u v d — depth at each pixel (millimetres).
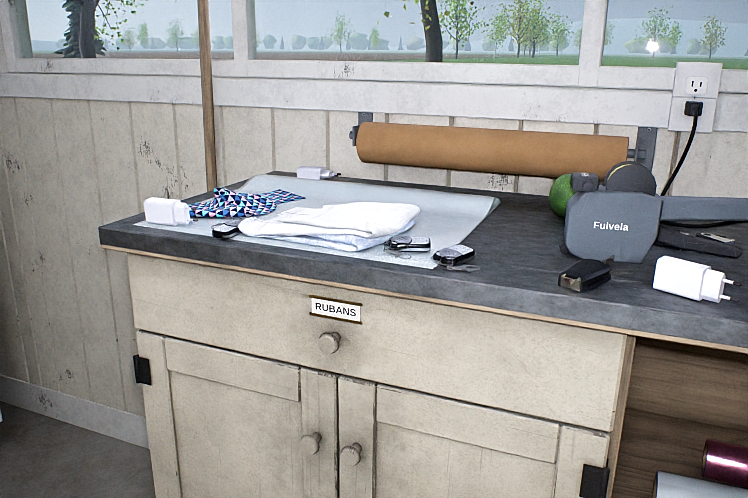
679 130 1074
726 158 1100
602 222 823
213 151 1476
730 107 1069
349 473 958
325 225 915
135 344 1819
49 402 2047
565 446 805
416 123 1307
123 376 1878
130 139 1619
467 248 838
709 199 798
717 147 1101
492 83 1274
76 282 1847
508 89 1208
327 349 873
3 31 1758
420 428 885
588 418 782
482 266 817
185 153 1561
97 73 1667
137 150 1619
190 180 1578
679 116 1068
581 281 726
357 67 1376
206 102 1440
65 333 1930
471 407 845
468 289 765
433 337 837
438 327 830
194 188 1580
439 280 777
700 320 669
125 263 1746
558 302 726
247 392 1005
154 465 1134
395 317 852
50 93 1675
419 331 843
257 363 971
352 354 896
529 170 1136
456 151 1172
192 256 923
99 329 1863
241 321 960
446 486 903
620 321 703
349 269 824
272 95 1412
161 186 1620
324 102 1367
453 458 885
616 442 798
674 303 701
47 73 1750
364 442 931
